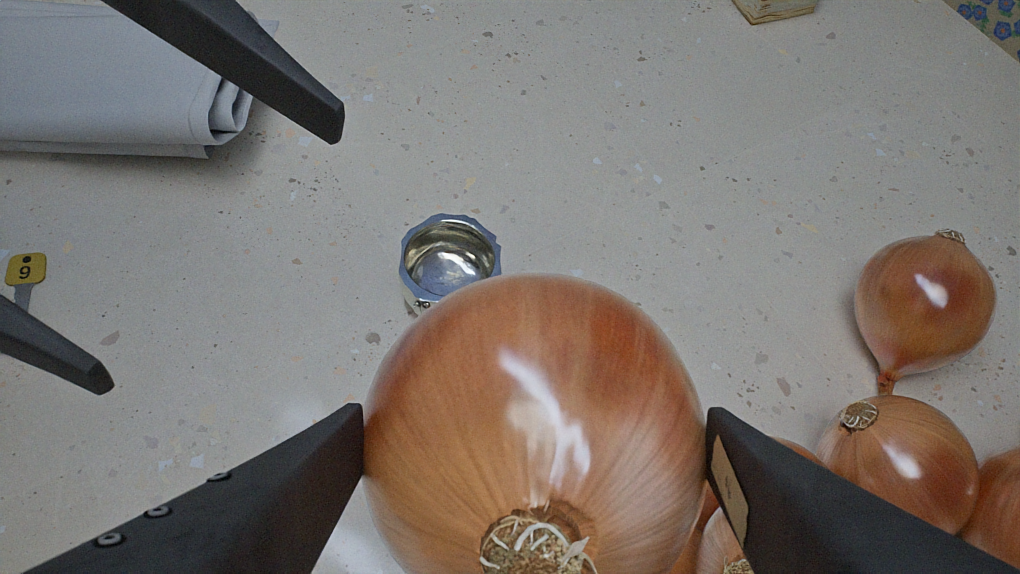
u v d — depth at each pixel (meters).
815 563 0.098
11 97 0.479
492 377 0.147
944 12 0.701
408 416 0.152
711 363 0.480
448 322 0.161
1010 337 0.514
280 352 0.453
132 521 0.098
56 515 0.392
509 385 0.145
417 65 0.591
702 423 0.163
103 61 0.489
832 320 0.506
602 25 0.639
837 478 0.116
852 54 0.654
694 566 0.337
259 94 0.207
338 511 0.143
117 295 0.462
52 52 0.497
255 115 0.548
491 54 0.606
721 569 0.295
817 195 0.563
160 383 0.435
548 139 0.565
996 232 0.563
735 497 0.136
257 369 0.446
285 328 0.462
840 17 0.679
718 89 0.612
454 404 0.147
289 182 0.520
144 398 0.430
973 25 0.695
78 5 0.535
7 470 0.401
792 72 0.633
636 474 0.144
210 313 0.462
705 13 0.662
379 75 0.581
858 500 0.107
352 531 0.404
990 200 0.580
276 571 0.108
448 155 0.547
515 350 0.149
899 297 0.445
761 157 0.578
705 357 0.481
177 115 0.455
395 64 0.589
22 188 0.495
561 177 0.547
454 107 0.572
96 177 0.506
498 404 0.144
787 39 0.655
